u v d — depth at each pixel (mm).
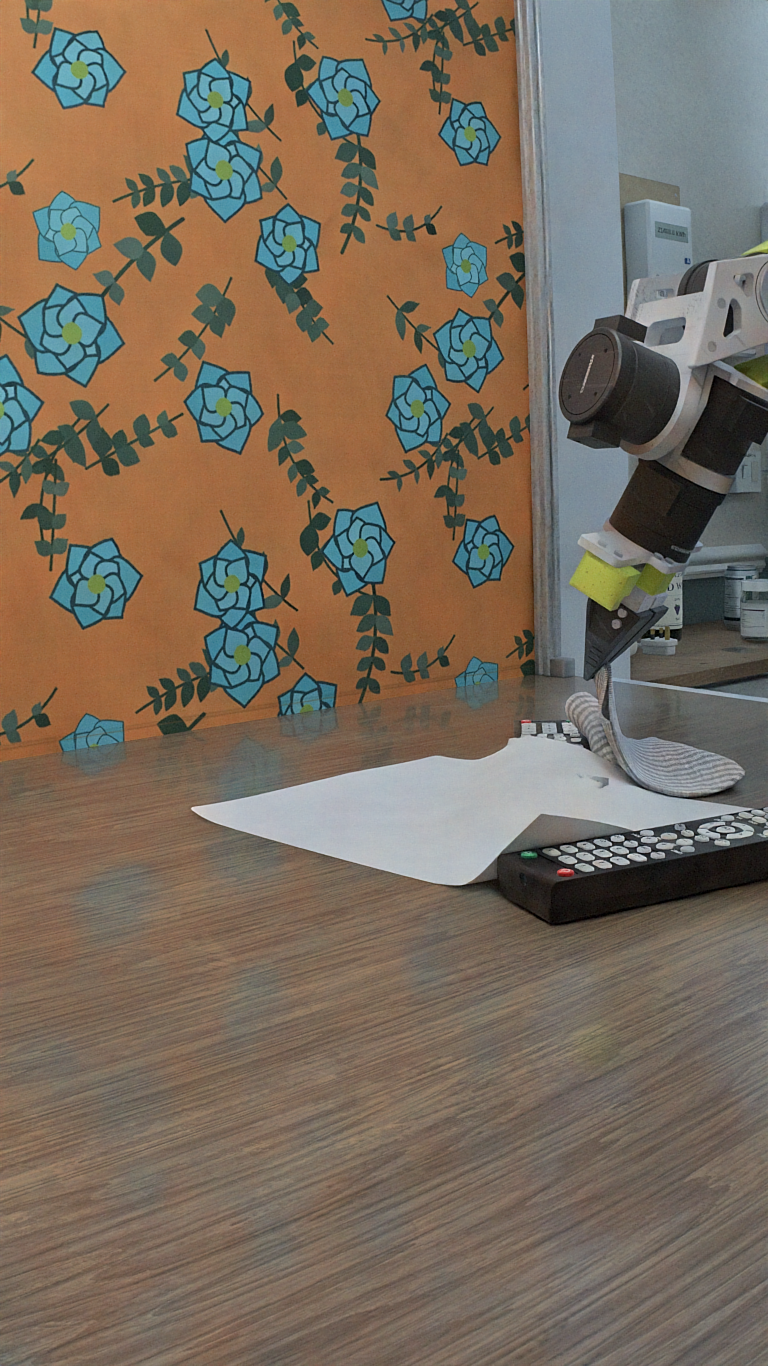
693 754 805
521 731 878
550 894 547
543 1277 298
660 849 587
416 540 1158
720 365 705
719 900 574
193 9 949
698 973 490
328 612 1106
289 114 1019
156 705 1012
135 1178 350
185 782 850
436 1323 281
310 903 595
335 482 1095
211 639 1036
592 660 779
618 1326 276
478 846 676
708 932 534
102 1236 320
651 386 676
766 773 817
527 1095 396
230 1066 424
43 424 923
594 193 1493
